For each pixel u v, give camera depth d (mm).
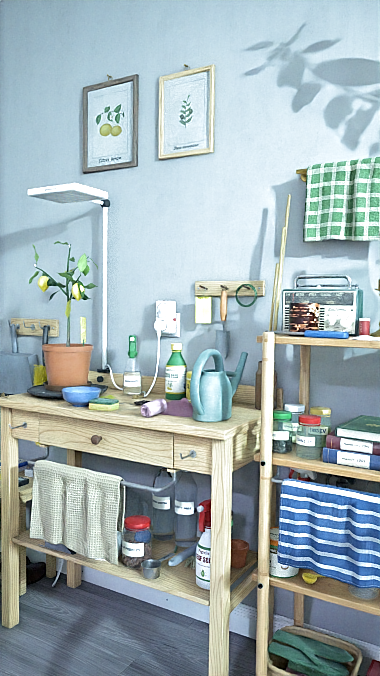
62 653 1771
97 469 2204
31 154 2321
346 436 1340
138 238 2059
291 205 1754
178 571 1664
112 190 2112
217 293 1882
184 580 1610
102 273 2152
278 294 1701
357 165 1569
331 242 1694
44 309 2317
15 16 2338
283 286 1778
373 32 1608
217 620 1479
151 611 2023
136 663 1727
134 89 2025
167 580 1608
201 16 1890
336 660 1460
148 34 2002
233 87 1840
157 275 2023
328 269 1702
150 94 2008
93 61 2135
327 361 1714
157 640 1848
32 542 1851
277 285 1701
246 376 1857
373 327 1640
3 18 2374
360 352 1662
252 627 1865
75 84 2185
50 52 2245
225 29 1846
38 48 2278
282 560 1357
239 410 1700
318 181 1639
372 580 1254
